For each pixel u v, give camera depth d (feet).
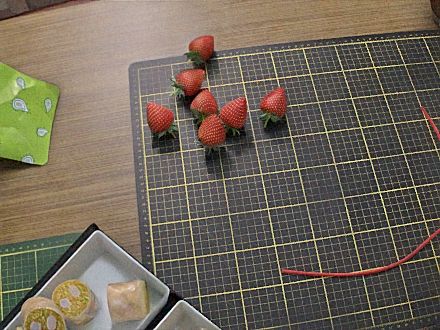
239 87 2.599
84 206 2.346
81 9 2.893
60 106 2.595
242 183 2.365
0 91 2.385
